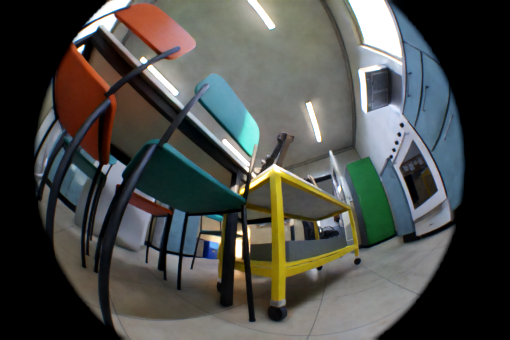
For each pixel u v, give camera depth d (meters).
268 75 2.054
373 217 1.712
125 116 0.460
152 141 0.240
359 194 2.130
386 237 1.321
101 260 0.066
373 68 0.784
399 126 0.556
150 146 0.229
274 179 0.543
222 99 0.463
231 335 0.135
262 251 0.621
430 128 0.201
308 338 0.089
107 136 0.207
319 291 0.426
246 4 0.993
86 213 0.193
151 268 0.591
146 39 0.180
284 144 0.844
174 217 2.178
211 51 1.685
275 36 1.458
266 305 0.358
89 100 0.115
